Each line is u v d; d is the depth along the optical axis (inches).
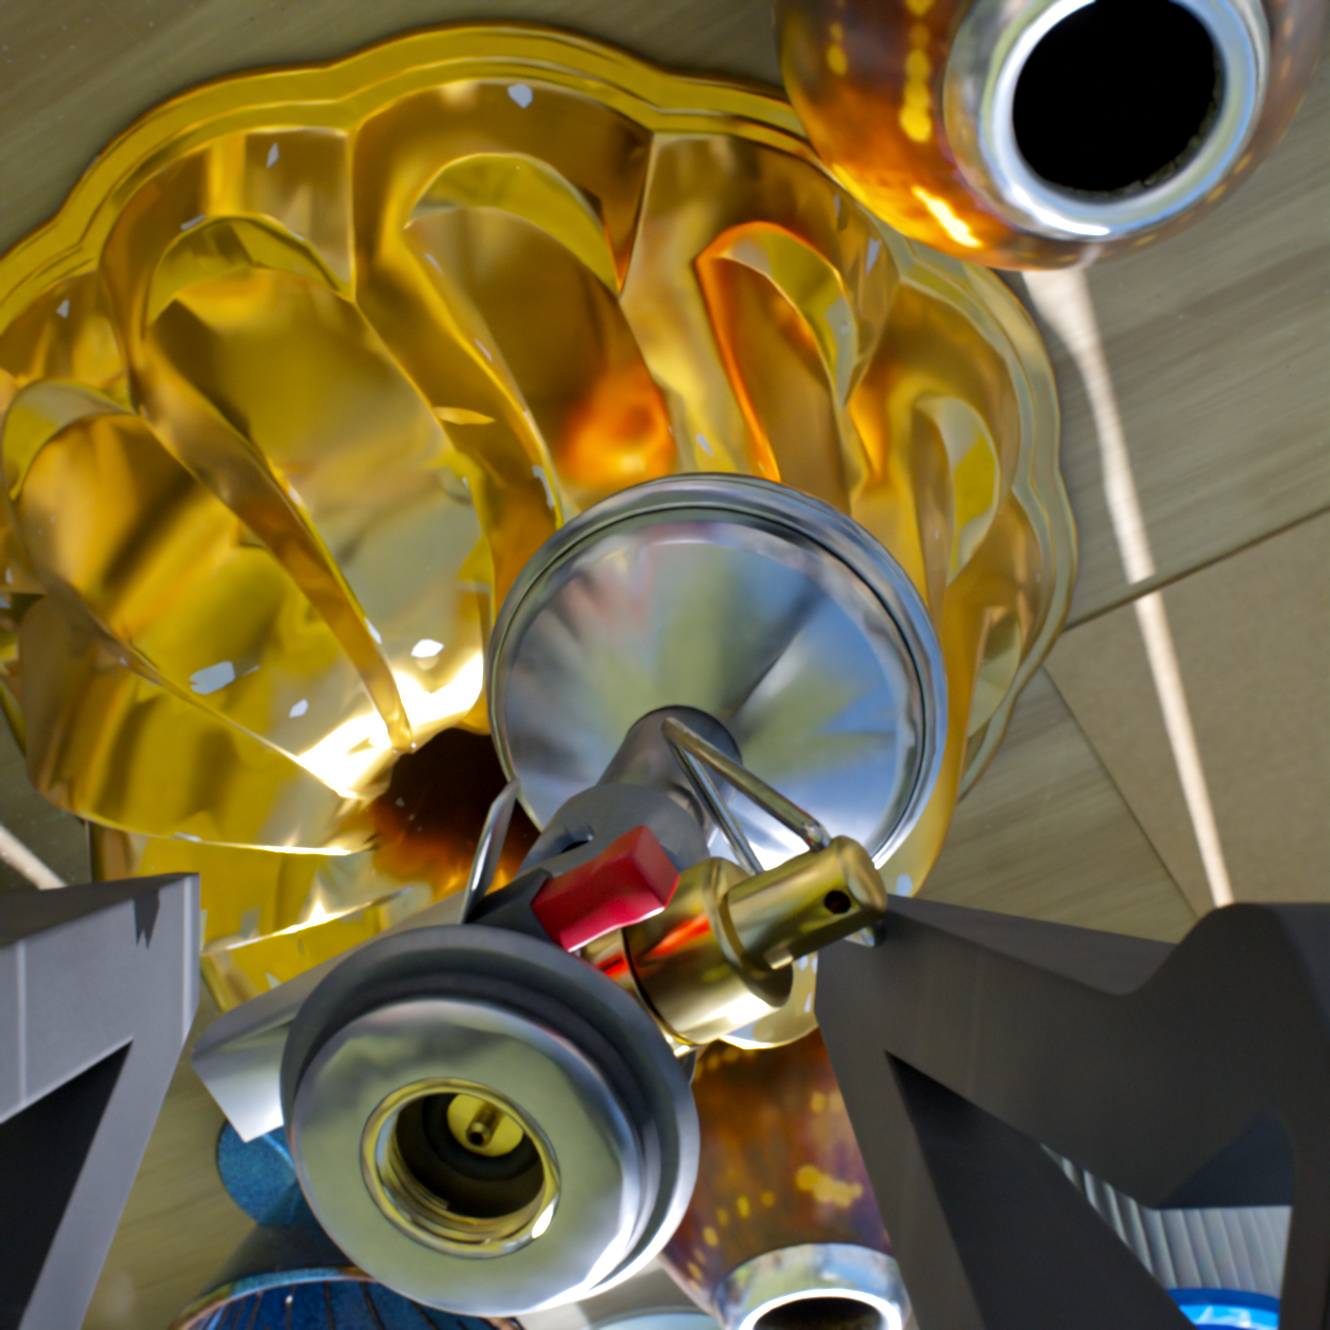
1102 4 15.06
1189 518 18.40
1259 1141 3.52
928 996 5.11
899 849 16.08
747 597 7.45
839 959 5.90
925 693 7.70
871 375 15.87
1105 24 15.11
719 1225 19.86
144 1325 25.57
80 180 15.79
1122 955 4.62
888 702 7.56
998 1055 4.62
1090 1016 4.12
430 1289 5.13
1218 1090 3.56
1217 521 18.43
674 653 7.44
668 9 15.30
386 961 5.03
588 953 5.35
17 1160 4.88
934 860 16.22
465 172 14.90
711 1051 20.50
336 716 14.63
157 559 14.39
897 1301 19.76
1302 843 20.94
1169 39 14.95
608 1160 4.89
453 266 14.60
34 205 16.10
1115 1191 21.57
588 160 15.05
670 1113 5.01
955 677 16.61
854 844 5.28
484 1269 5.07
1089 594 18.90
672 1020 5.28
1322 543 18.57
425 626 14.02
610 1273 5.21
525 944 4.97
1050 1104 4.31
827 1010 6.01
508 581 14.12
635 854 4.95
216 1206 24.12
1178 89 14.94
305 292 14.93
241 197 15.06
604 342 14.59
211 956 16.59
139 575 14.37
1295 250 16.75
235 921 15.60
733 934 5.24
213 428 14.37
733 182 15.39
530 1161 5.16
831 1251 19.52
